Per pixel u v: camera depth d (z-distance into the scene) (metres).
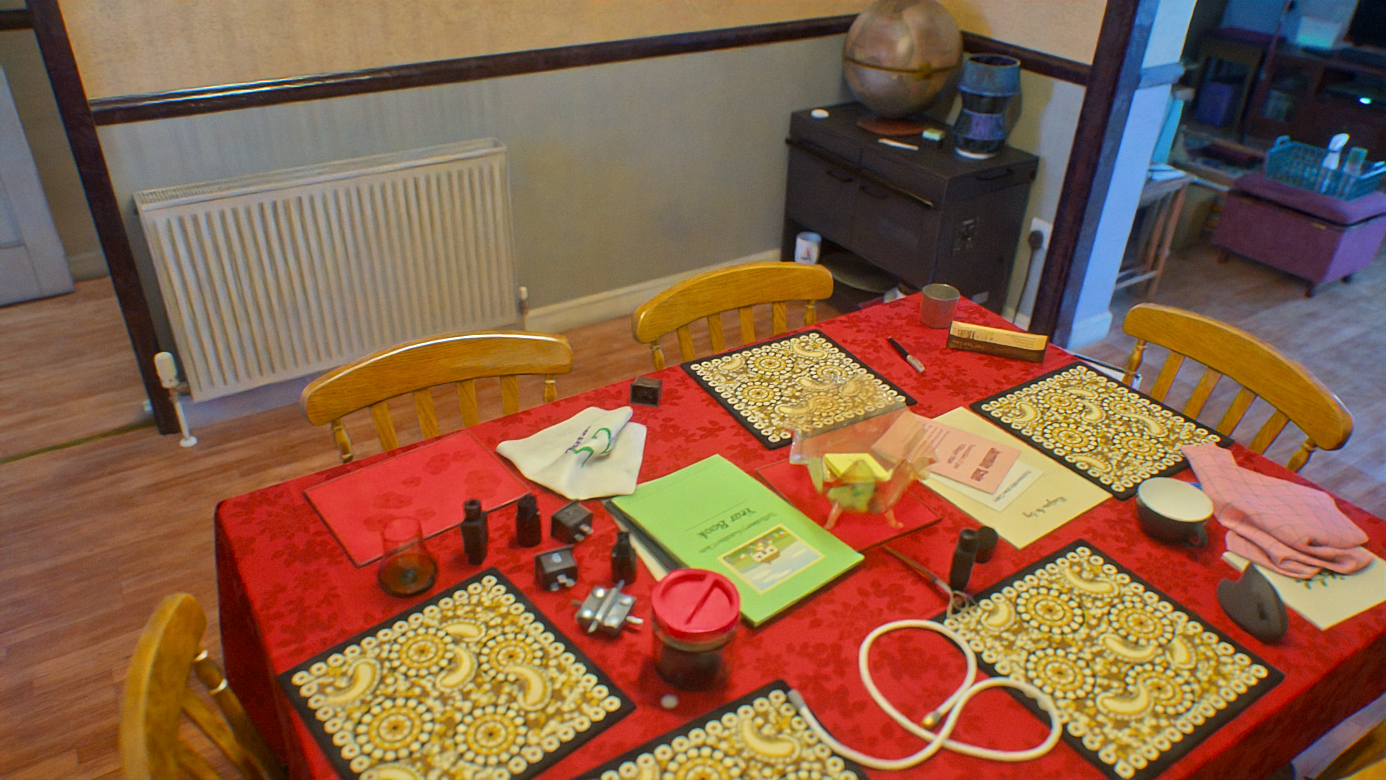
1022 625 1.307
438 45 2.828
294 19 2.594
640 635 1.280
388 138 2.875
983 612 1.326
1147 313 1.968
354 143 2.829
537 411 1.726
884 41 3.146
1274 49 5.491
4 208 3.448
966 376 1.865
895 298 3.581
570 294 3.483
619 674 1.223
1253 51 5.604
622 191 3.400
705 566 1.364
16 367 3.224
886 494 1.541
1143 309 1.973
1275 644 1.294
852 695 1.204
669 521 1.445
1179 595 1.369
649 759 1.113
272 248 2.710
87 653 2.195
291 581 1.349
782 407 1.749
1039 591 1.363
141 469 2.774
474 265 3.069
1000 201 3.212
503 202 3.031
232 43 2.542
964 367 1.894
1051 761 1.129
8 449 2.839
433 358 1.736
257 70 2.603
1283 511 1.473
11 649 2.199
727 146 3.554
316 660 1.225
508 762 1.105
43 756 1.965
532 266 3.344
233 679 1.645
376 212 2.824
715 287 1.999
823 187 3.534
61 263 3.614
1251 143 5.650
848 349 1.943
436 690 1.190
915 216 3.178
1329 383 3.348
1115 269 3.427
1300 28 5.533
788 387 1.808
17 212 3.465
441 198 2.915
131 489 2.696
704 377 1.830
